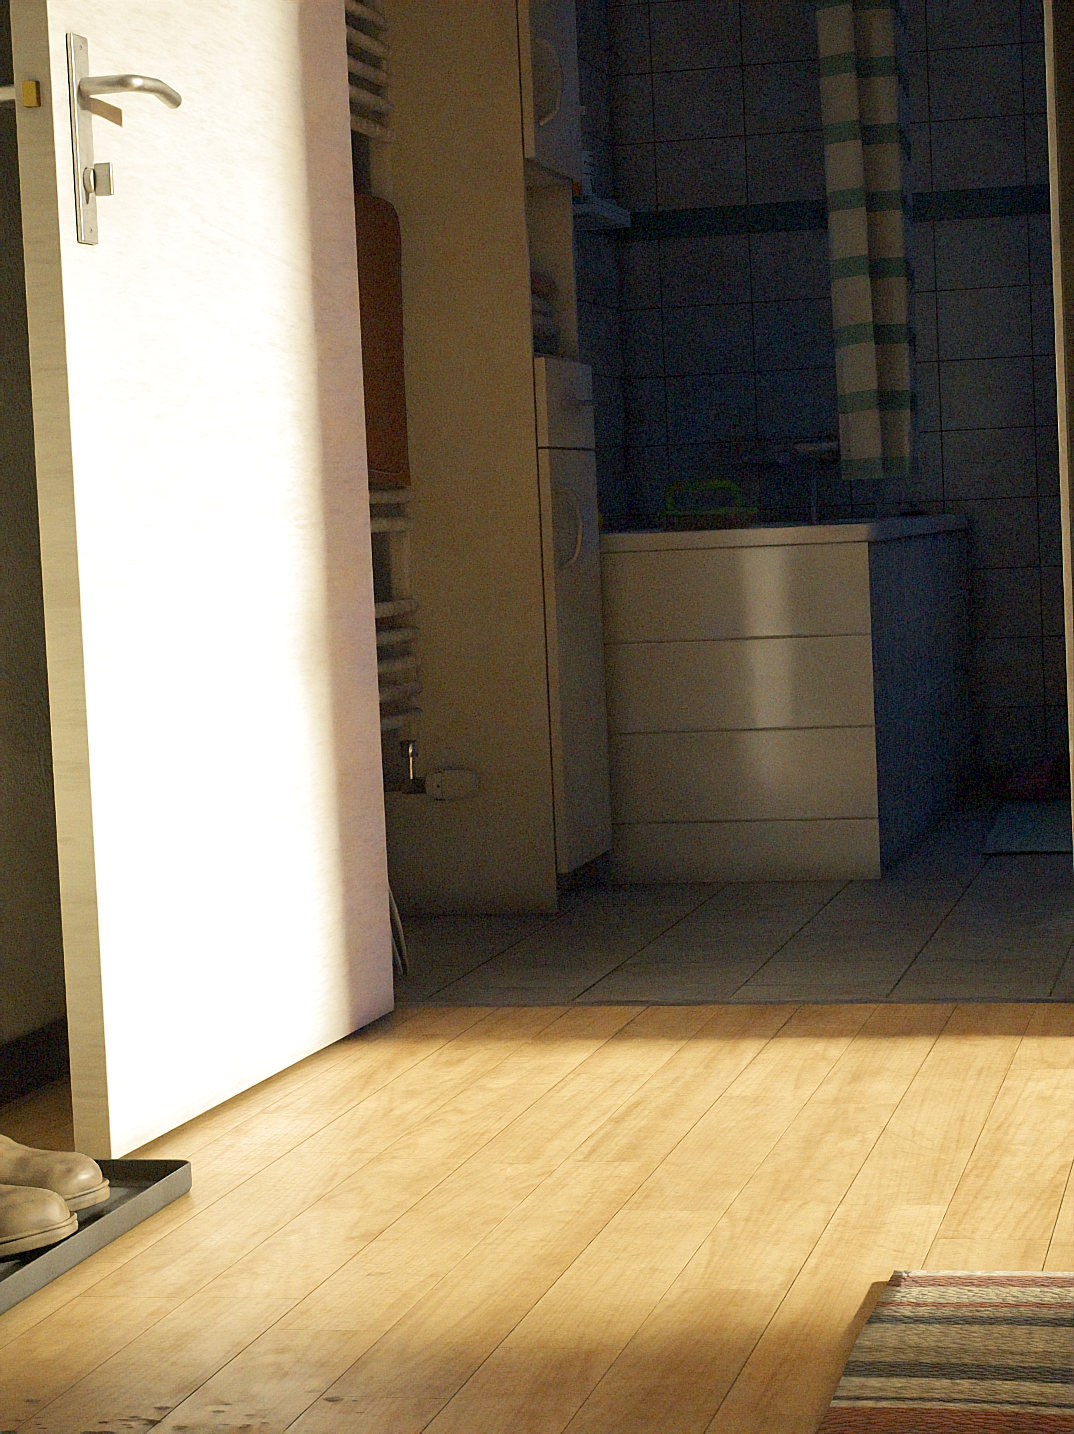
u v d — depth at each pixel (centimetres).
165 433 317.6
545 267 503.7
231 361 336.4
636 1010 381.3
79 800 297.6
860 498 668.3
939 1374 213.8
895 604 533.0
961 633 645.4
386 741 482.4
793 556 501.5
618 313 675.2
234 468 336.4
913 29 658.0
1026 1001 373.7
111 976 300.5
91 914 298.2
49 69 292.6
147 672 311.3
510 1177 288.1
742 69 667.3
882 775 508.4
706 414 674.8
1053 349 656.3
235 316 338.0
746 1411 210.1
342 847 367.7
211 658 328.3
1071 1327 224.7
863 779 501.6
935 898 474.8
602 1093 327.8
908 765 544.9
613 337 669.3
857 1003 378.4
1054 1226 259.3
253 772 339.6
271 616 346.4
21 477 350.5
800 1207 270.4
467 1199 279.7
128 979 304.5
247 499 340.0
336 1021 364.0
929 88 658.2
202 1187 290.0
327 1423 211.9
